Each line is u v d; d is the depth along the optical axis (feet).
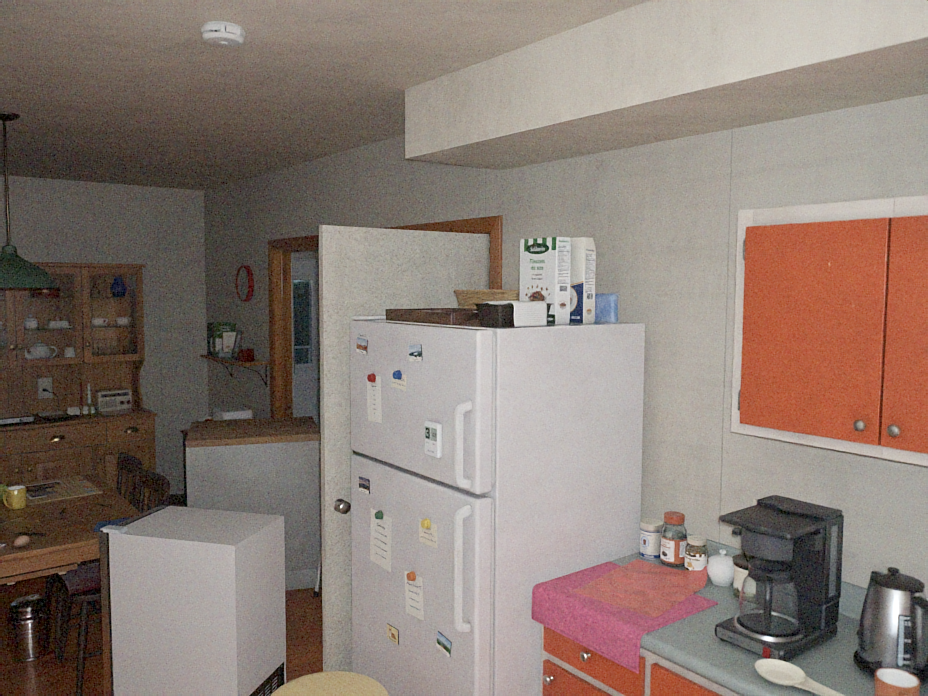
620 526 8.595
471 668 7.489
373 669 9.036
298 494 14.846
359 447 9.074
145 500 18.616
